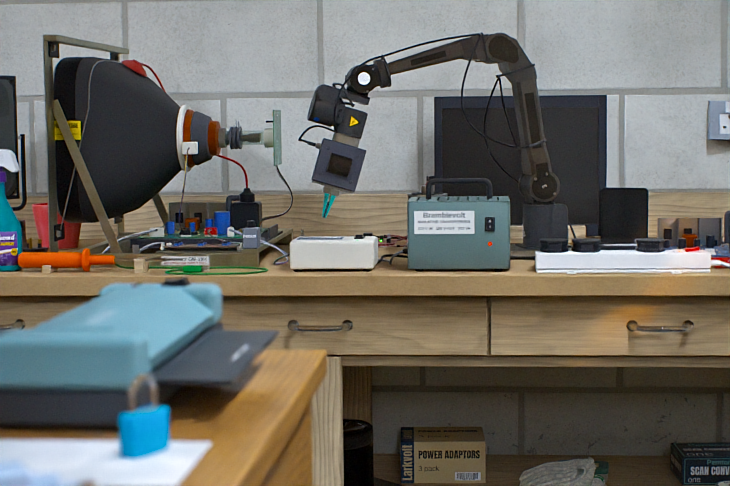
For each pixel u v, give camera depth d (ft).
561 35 9.925
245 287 7.780
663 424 10.137
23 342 3.164
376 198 10.084
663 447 10.153
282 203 10.143
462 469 9.424
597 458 10.072
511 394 10.207
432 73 10.027
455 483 9.428
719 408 10.097
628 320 7.756
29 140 10.318
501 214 7.789
